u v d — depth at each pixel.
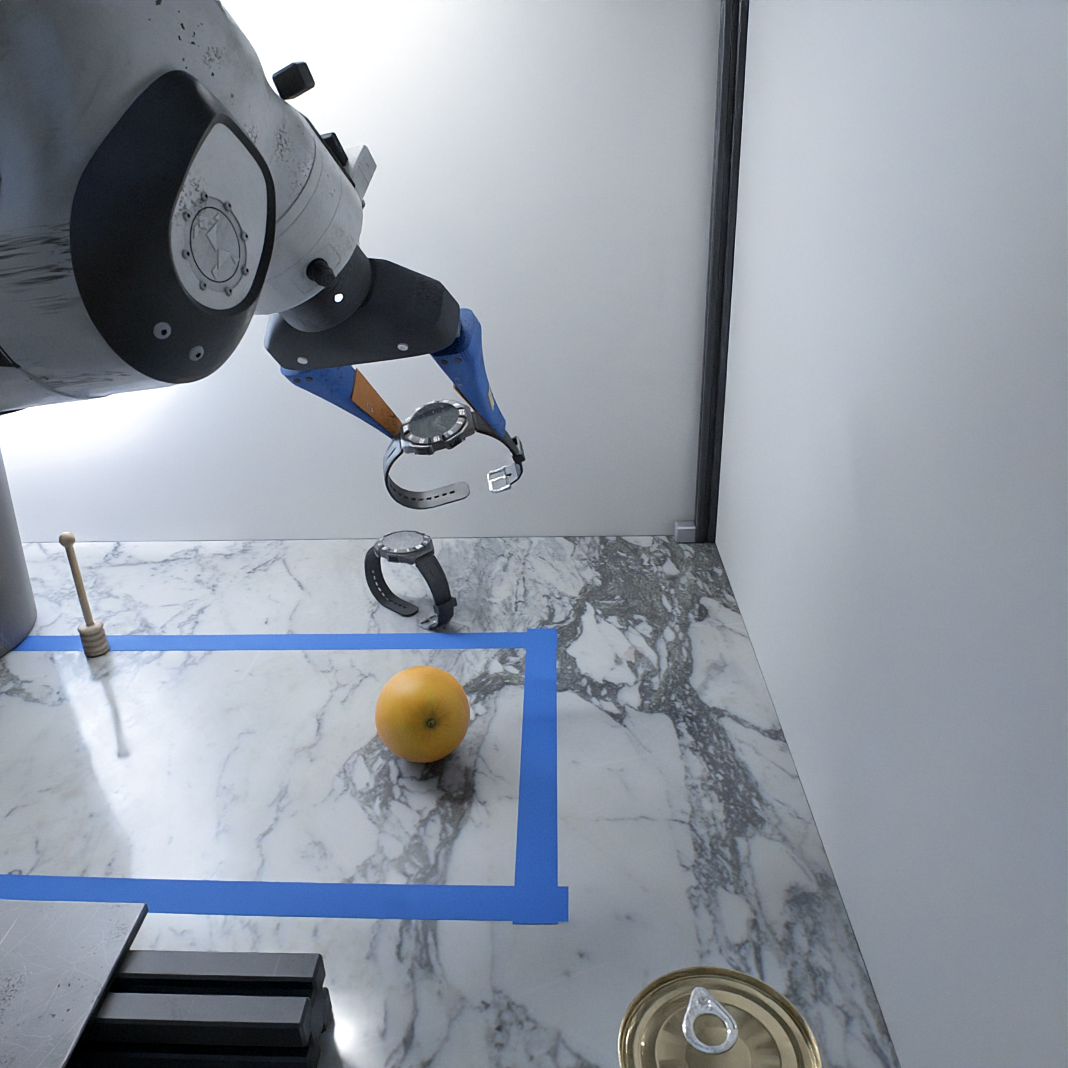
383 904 0.503
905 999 0.402
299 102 0.764
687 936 0.479
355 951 0.475
